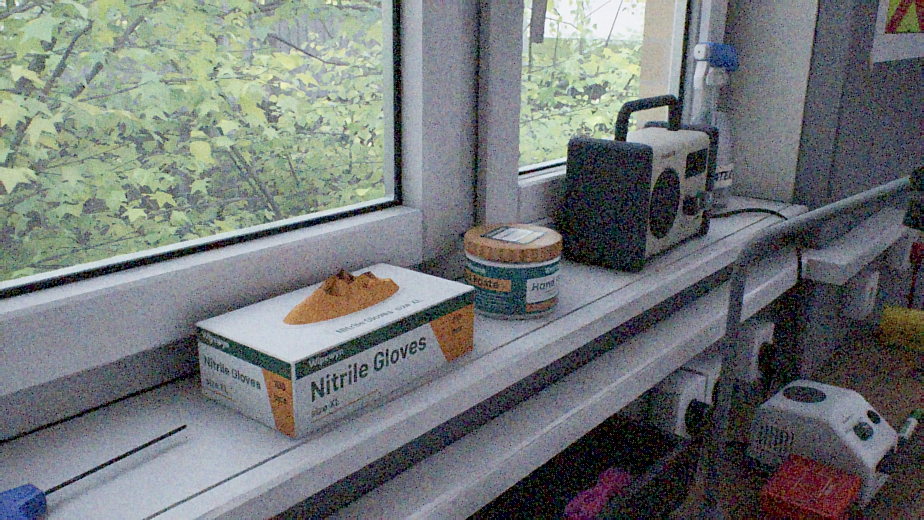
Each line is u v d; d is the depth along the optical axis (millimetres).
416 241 869
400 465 698
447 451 731
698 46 1242
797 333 1450
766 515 1048
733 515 1087
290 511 606
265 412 615
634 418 1064
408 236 857
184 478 548
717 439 987
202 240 717
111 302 611
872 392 1455
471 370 723
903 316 1667
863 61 1368
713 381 1142
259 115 2904
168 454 578
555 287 858
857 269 1389
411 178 872
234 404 640
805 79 1345
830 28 1308
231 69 2910
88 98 3090
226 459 572
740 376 1286
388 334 659
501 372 738
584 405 827
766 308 1412
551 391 851
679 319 1061
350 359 628
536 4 876
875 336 1715
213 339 638
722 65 1260
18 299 581
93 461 567
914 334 1637
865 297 1540
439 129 862
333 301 668
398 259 852
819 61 1329
